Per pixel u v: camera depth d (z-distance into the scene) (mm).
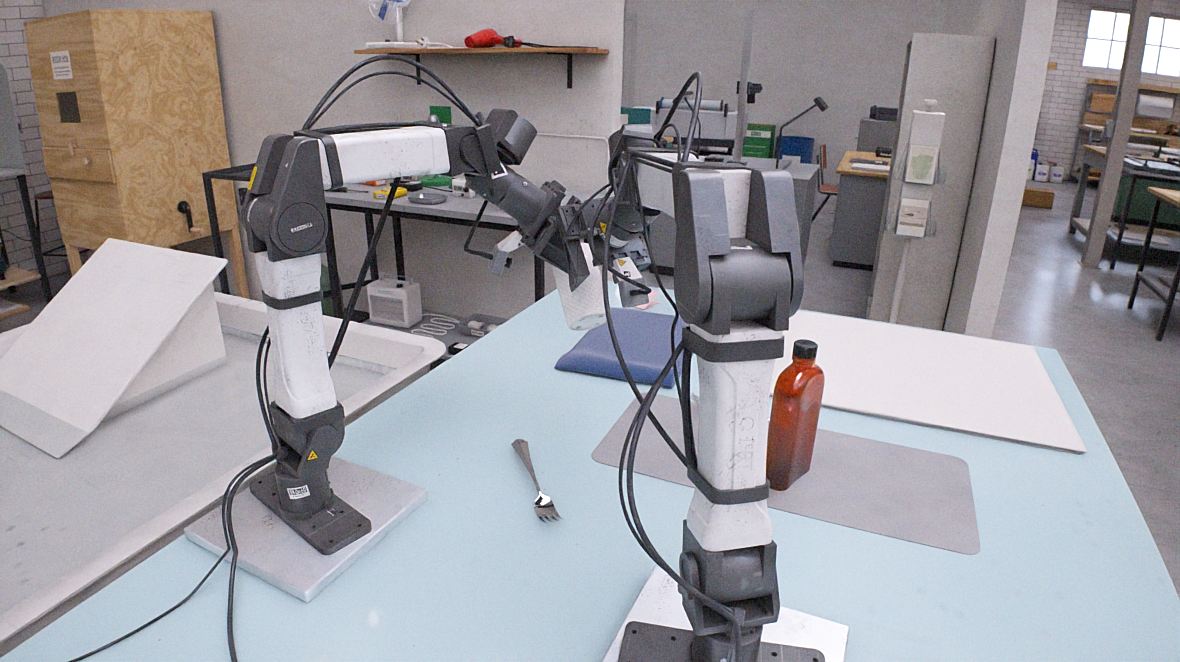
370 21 3138
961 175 2837
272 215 681
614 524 857
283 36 3386
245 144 3751
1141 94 9113
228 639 654
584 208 892
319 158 696
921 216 2663
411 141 797
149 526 821
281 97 3524
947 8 5333
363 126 814
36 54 3173
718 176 527
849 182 4829
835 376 1254
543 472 964
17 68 4145
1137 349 3613
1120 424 2802
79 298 1418
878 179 4739
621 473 556
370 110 3306
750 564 577
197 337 1400
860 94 7898
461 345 2928
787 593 744
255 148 3727
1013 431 1061
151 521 831
